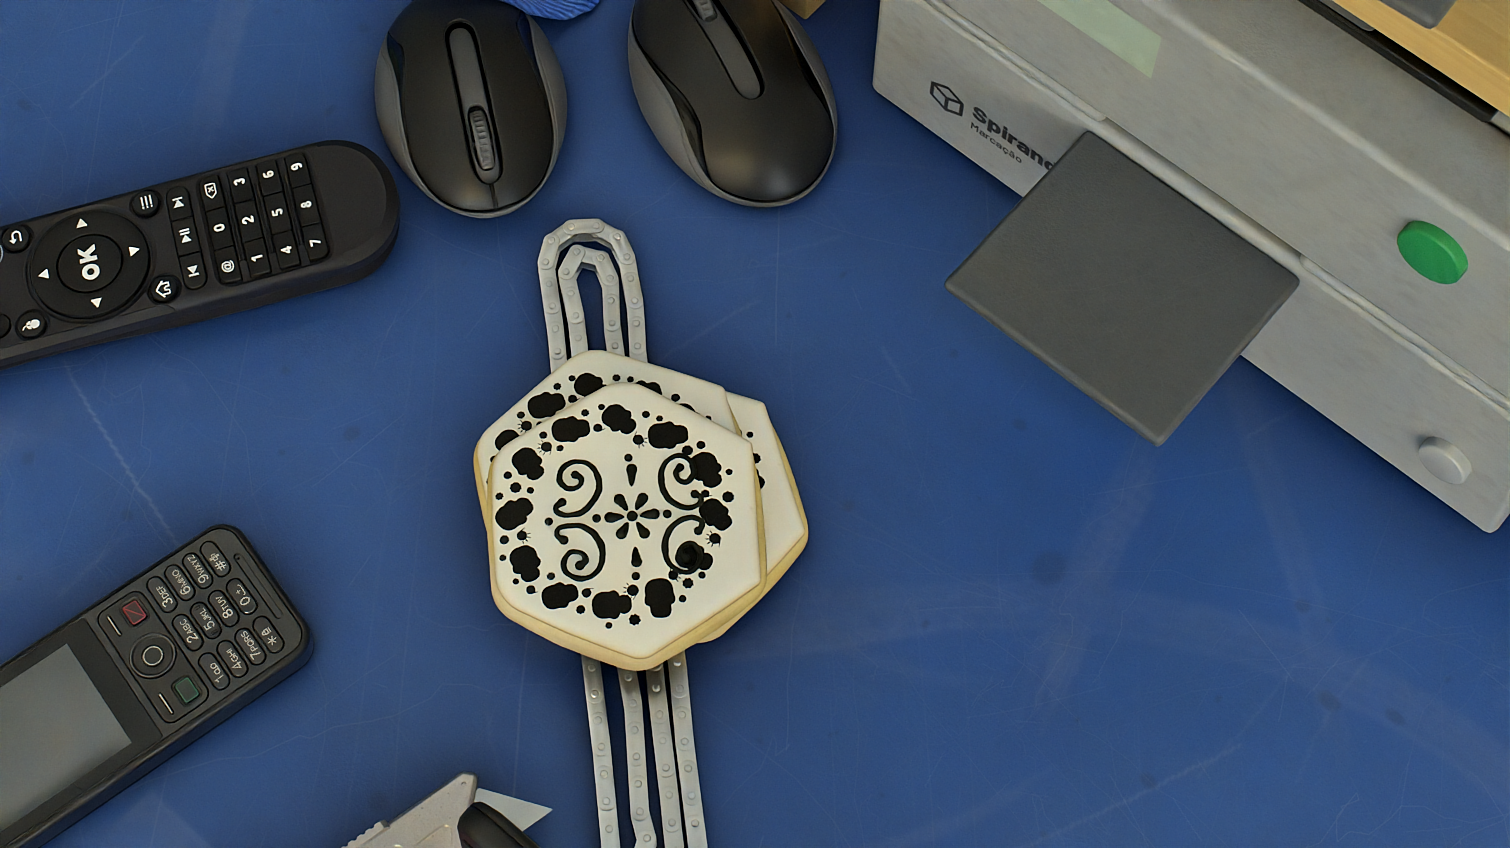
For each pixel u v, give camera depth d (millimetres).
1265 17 785
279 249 899
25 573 861
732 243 919
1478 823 813
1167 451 877
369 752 829
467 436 884
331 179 912
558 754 828
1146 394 809
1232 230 839
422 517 869
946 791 820
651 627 816
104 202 912
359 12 971
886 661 842
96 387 895
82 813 814
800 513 854
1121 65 821
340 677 842
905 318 904
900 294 908
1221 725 829
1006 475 874
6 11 973
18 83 957
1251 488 870
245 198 909
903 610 850
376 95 939
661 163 936
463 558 862
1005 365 894
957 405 887
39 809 808
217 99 952
